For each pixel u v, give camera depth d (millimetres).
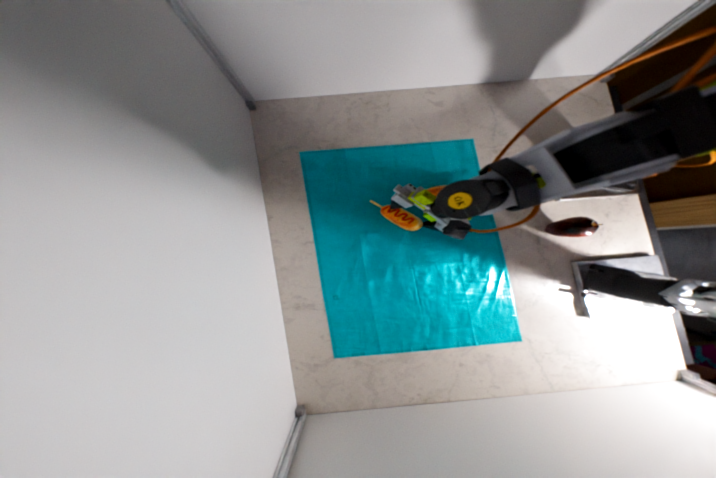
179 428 181
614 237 445
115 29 191
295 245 441
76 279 134
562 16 334
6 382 102
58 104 141
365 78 424
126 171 177
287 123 458
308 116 459
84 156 150
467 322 431
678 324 436
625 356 429
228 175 329
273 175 450
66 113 145
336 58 374
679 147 126
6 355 104
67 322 127
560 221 407
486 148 456
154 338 174
